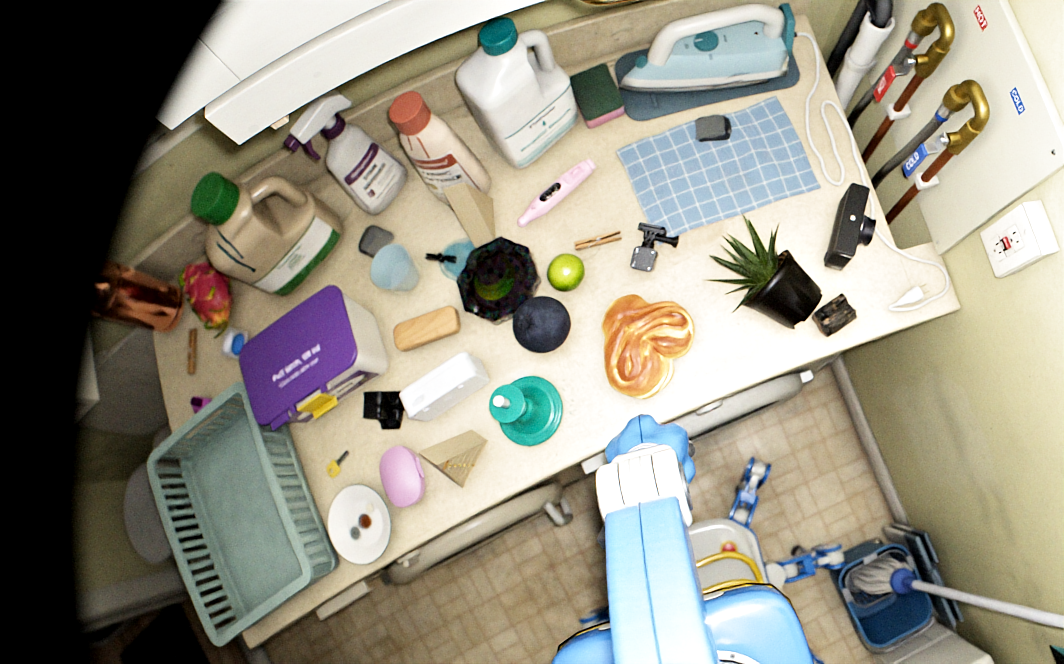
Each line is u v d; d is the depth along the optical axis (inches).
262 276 15.59
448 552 32.94
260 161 14.05
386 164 19.23
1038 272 30.70
